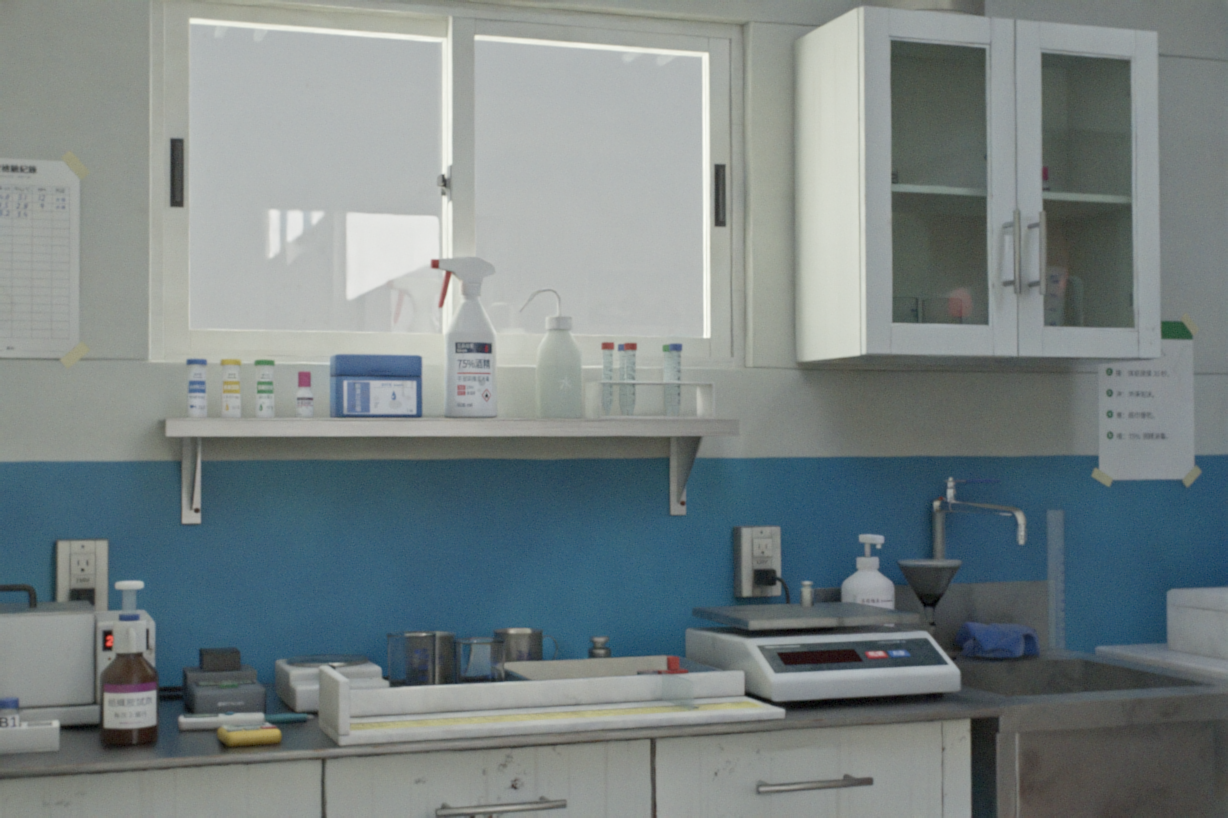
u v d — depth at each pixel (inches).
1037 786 99.25
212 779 81.85
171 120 107.32
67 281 102.44
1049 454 124.33
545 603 111.73
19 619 87.55
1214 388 129.13
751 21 117.51
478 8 112.39
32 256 101.85
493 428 104.64
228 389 101.55
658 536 114.38
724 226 117.80
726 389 116.21
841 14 119.67
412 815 84.95
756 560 115.11
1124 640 126.05
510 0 111.98
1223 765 110.47
